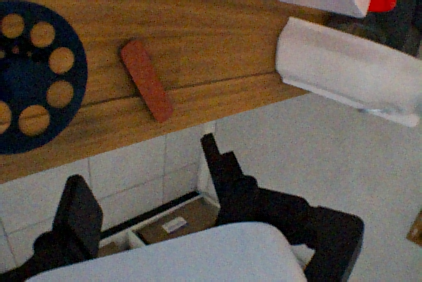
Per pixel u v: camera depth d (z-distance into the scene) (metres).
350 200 1.271
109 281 0.086
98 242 0.152
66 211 0.133
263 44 0.406
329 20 0.512
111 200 1.554
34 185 1.205
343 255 0.093
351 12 0.305
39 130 0.239
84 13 0.227
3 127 0.215
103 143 0.291
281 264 0.080
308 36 0.399
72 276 0.092
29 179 1.179
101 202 1.511
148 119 0.320
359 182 1.224
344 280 0.091
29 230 1.259
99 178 1.446
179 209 1.797
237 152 1.691
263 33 0.396
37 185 1.216
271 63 0.436
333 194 1.327
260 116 1.521
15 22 0.192
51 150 0.254
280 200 0.119
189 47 0.319
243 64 0.393
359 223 0.101
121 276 0.087
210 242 0.093
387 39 0.589
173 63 0.313
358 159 1.206
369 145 1.159
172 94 0.329
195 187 2.017
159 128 0.336
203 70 0.347
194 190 2.031
